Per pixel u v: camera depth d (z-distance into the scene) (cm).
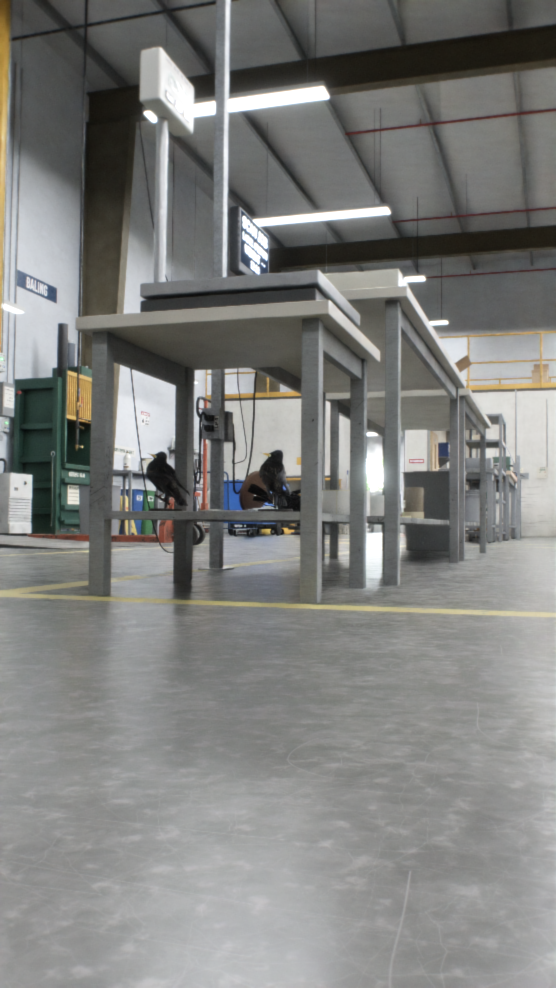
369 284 360.4
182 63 1387.8
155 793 56.5
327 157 1743.2
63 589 231.5
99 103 1446.6
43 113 1322.3
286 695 89.8
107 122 1439.6
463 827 50.5
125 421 1580.0
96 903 39.9
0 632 139.0
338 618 165.4
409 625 154.6
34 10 1242.2
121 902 40.0
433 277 2257.1
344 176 1838.0
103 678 98.6
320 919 38.5
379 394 462.7
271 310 199.6
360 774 61.3
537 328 2372.4
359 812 53.1
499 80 1429.7
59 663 108.8
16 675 99.8
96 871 43.6
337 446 471.6
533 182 1855.8
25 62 1275.7
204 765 63.3
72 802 54.5
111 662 110.1
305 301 197.4
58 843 47.4
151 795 56.1
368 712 81.9
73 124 1405.8
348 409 500.4
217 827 50.2
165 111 237.5
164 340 225.6
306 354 200.0
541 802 55.2
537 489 1720.0
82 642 128.4
